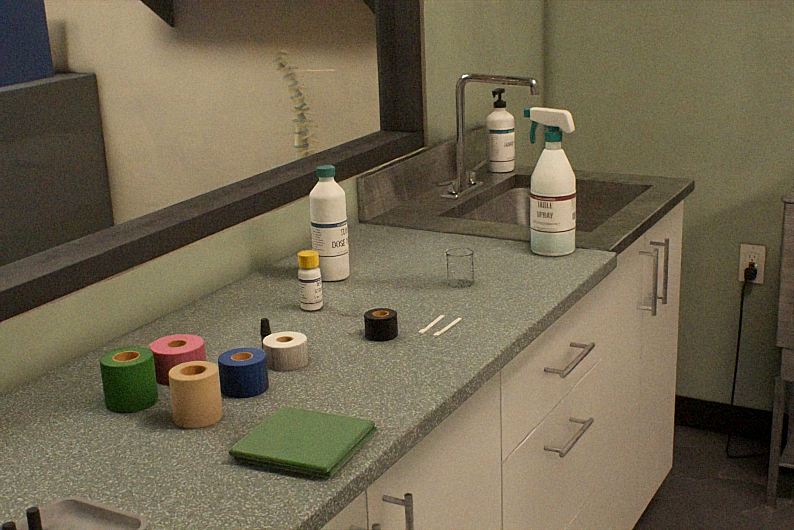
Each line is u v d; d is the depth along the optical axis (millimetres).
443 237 2260
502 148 2783
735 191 3081
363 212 2398
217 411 1457
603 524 2408
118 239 1811
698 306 3234
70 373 1642
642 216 2353
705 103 3052
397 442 1390
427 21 2581
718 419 3301
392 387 1545
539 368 1882
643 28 3077
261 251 2103
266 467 1332
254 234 2077
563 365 1990
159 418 1478
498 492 1783
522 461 1863
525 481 1887
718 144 3067
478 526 1725
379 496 1418
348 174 2369
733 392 3162
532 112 2064
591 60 3179
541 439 1933
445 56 2684
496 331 1737
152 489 1291
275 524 1205
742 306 3059
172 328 1810
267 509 1236
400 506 1475
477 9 2810
